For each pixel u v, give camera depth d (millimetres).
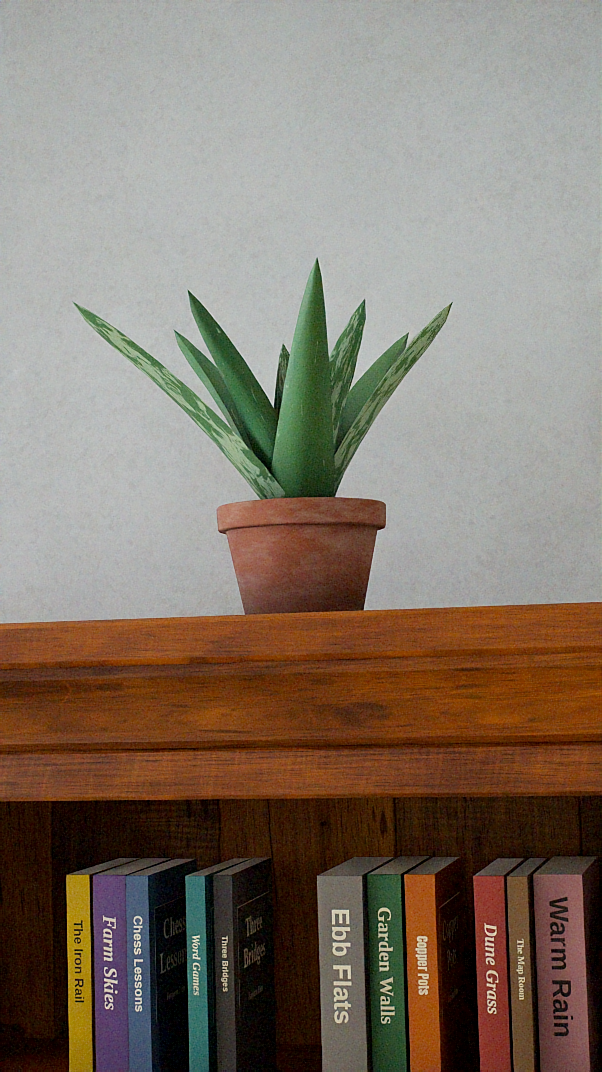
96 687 1151
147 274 1509
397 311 1454
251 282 1486
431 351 1444
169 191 1510
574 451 1410
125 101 1526
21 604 1516
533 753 1108
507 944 1159
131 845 1442
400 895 1180
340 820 1400
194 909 1206
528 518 1415
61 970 1449
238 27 1505
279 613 1112
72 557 1507
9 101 1553
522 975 1147
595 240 1418
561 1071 1148
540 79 1438
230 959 1202
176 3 1521
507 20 1449
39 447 1522
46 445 1521
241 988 1218
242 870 1234
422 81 1462
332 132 1478
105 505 1504
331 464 1221
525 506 1416
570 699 1082
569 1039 1148
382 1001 1177
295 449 1203
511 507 1419
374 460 1449
